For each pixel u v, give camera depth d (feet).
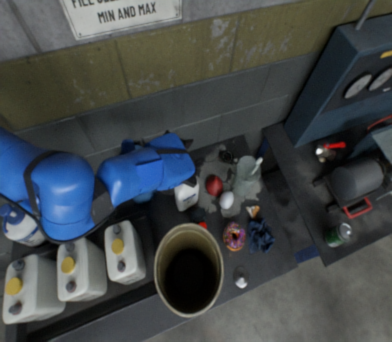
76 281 2.252
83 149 2.797
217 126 3.477
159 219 3.243
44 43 1.723
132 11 1.759
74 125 2.451
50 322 2.640
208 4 1.953
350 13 2.628
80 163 0.941
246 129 3.863
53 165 0.883
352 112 3.567
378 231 3.283
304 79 3.340
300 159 3.770
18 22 1.561
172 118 2.959
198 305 2.352
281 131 4.007
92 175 0.976
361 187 3.031
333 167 3.728
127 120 2.690
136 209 3.294
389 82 3.187
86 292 2.291
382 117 4.251
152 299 2.802
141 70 2.231
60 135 2.487
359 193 3.067
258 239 3.031
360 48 2.396
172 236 2.581
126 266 2.339
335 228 2.959
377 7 2.710
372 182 3.069
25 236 2.665
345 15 2.625
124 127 2.764
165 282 2.531
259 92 3.195
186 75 2.488
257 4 2.118
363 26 2.576
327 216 3.354
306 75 3.280
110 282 2.851
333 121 3.571
